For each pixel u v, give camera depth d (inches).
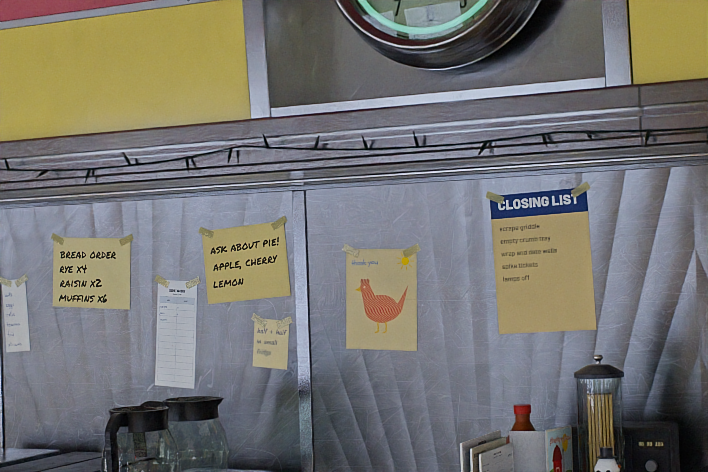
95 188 117.05
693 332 107.13
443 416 116.25
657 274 108.40
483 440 97.01
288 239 122.92
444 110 96.69
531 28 99.98
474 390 115.04
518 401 113.34
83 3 110.17
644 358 108.79
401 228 118.09
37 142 112.37
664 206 108.20
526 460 100.04
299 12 108.10
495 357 114.25
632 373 109.20
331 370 120.92
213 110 105.66
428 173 108.58
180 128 106.31
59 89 111.82
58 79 111.79
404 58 99.85
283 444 122.96
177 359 127.90
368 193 119.49
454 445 115.79
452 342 115.94
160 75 107.51
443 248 116.38
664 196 108.21
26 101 113.36
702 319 106.83
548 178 112.38
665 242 108.14
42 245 134.94
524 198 113.21
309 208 122.02
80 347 132.83
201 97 106.04
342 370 120.45
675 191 107.83
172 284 128.19
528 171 112.80
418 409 117.26
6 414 136.72
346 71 106.52
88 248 132.46
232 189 125.19
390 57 101.45
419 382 117.24
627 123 90.97
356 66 106.14
